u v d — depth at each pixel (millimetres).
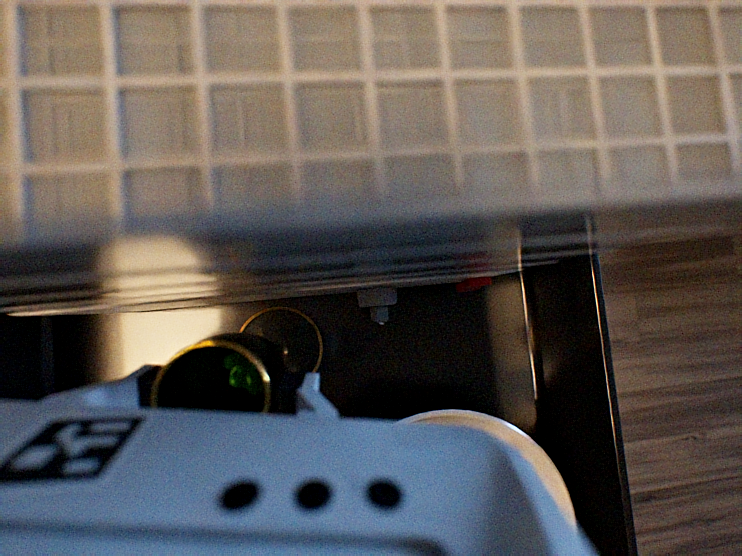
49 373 243
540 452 215
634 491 1129
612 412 208
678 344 1179
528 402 280
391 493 69
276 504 65
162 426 85
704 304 1199
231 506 63
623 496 205
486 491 71
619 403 1142
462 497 69
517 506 65
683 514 1142
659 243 1195
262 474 72
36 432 79
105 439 79
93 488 65
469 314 280
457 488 72
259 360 122
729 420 1181
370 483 71
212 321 258
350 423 93
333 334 267
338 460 78
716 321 1200
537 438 279
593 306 214
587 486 235
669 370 1169
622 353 1154
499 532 60
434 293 278
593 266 212
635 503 1126
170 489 66
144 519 60
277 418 93
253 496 66
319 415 108
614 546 215
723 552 1148
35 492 63
